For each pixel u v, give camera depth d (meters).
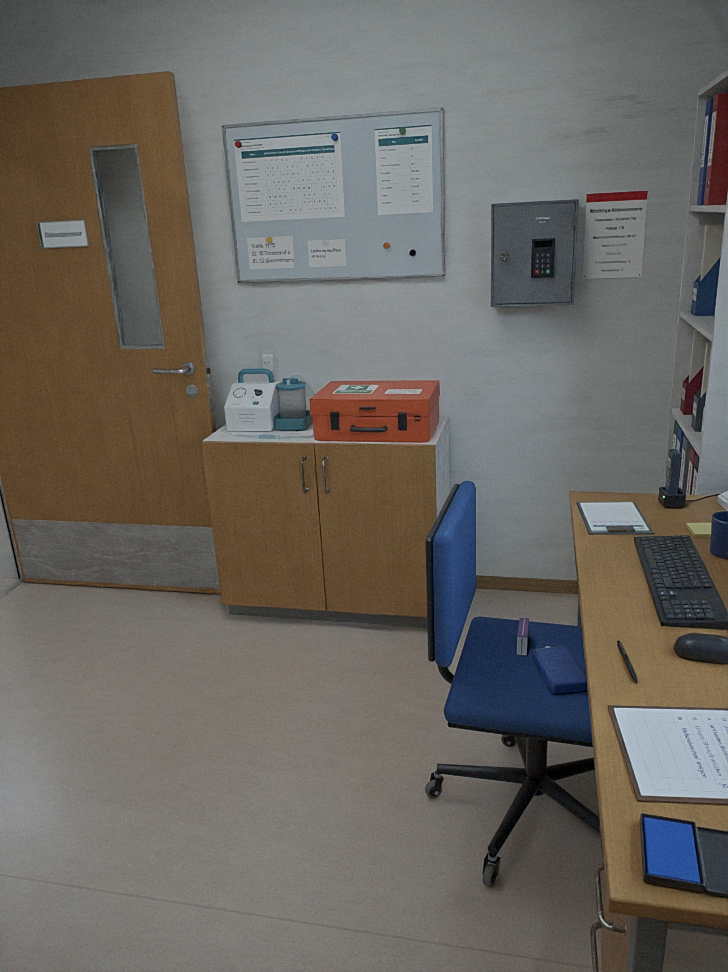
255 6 2.751
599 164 2.690
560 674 1.833
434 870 1.926
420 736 2.421
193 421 3.133
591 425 3.008
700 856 0.997
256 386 3.040
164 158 2.792
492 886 1.872
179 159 2.784
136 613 3.280
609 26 2.544
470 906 1.822
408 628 3.052
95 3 2.863
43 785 2.291
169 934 1.789
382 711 2.552
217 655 2.931
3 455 3.390
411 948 1.725
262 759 2.354
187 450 3.185
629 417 2.966
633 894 0.966
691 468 2.548
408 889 1.876
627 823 1.077
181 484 3.247
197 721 2.549
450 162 2.790
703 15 2.479
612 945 1.426
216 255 3.095
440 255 2.897
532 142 2.711
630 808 1.103
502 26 2.609
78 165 2.869
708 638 1.448
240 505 2.969
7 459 3.392
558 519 3.169
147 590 3.482
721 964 1.054
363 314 3.050
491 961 1.686
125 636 3.100
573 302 2.770
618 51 2.563
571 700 1.791
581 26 2.561
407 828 2.062
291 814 2.131
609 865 1.010
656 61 2.549
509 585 3.304
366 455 2.786
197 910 1.848
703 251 2.623
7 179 2.947
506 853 1.966
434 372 3.069
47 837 2.094
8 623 3.251
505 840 1.884
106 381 3.155
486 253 2.872
